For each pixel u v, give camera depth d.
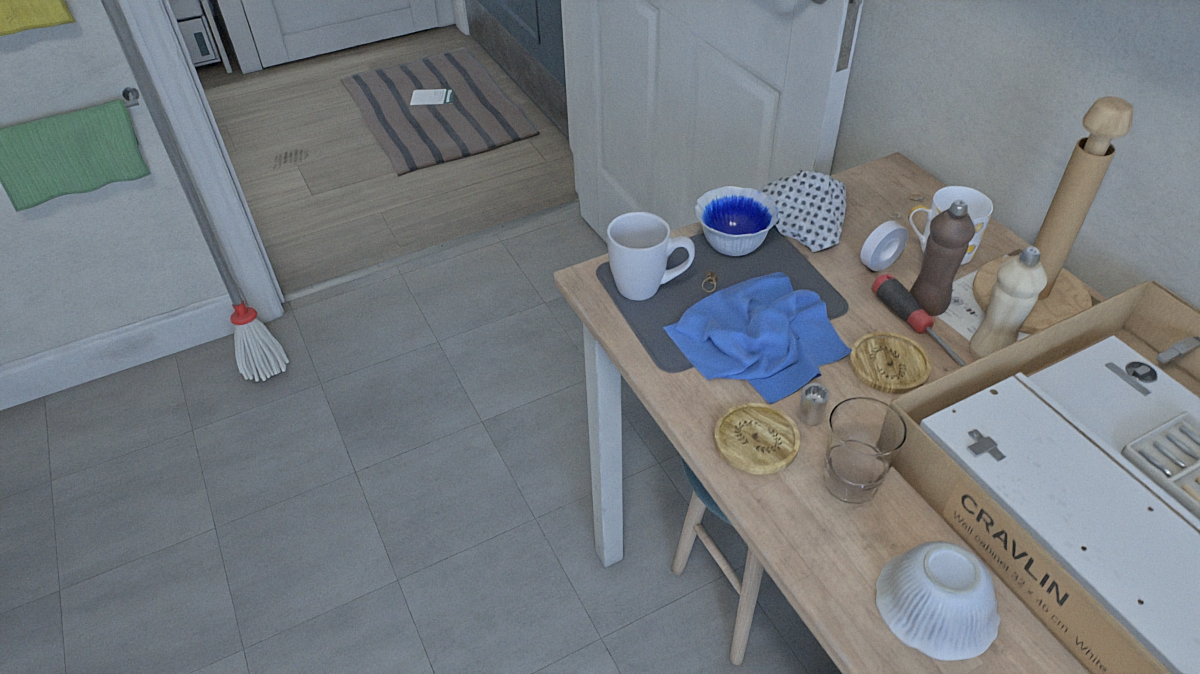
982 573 0.821
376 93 3.116
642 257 1.119
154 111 1.720
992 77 1.248
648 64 1.888
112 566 1.762
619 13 1.918
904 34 1.371
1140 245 1.129
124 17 1.673
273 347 2.086
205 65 3.308
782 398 1.062
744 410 1.044
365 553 1.773
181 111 1.835
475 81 3.164
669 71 1.819
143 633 1.657
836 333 1.141
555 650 1.618
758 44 1.519
